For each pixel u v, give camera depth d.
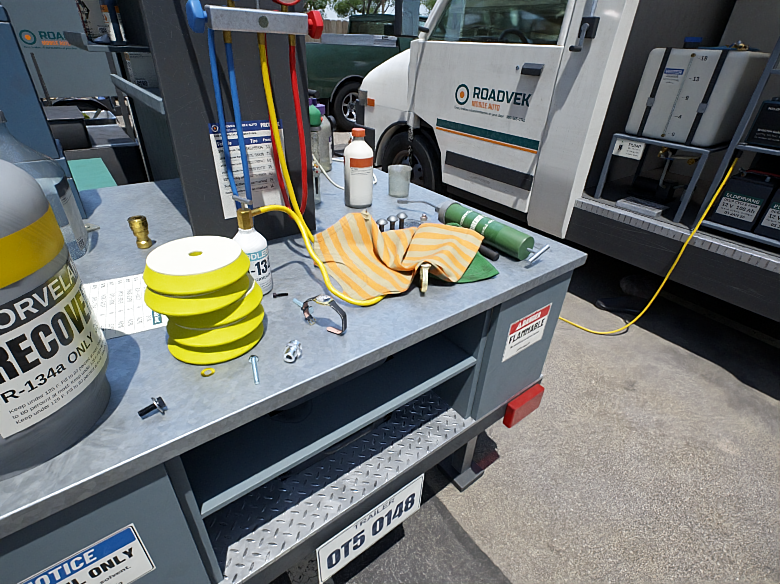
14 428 0.421
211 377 0.602
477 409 1.065
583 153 2.243
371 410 0.829
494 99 2.576
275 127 0.775
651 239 2.147
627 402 1.854
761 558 1.295
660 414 1.801
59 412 0.455
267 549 0.791
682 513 1.412
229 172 0.874
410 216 1.205
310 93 1.447
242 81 0.825
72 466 0.470
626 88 2.373
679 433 1.714
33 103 0.925
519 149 2.537
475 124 2.750
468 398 1.050
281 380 0.603
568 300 2.598
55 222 0.449
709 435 1.712
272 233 1.015
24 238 0.392
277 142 0.789
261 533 0.816
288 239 1.029
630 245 2.241
